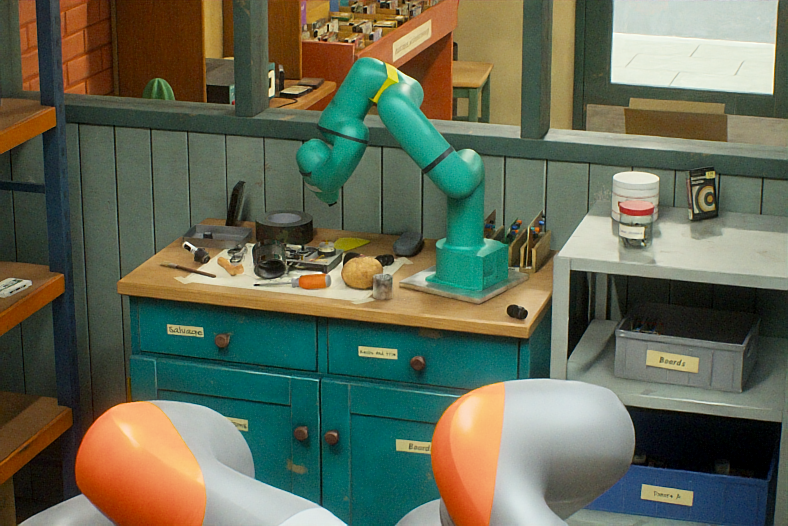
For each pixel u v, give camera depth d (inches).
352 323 152.98
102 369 185.42
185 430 73.09
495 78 333.00
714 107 166.13
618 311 166.64
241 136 173.14
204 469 71.11
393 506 156.29
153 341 159.40
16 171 181.86
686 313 157.08
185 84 213.52
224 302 154.72
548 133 166.04
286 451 157.94
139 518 70.94
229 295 154.40
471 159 151.31
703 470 160.21
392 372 153.15
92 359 185.44
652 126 168.81
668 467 163.26
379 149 169.28
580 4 323.68
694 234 153.18
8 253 184.88
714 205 157.41
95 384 186.20
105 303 183.06
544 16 161.48
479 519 75.48
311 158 154.62
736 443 162.47
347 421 154.99
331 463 156.65
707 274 144.28
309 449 156.91
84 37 208.53
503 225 167.76
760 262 146.02
